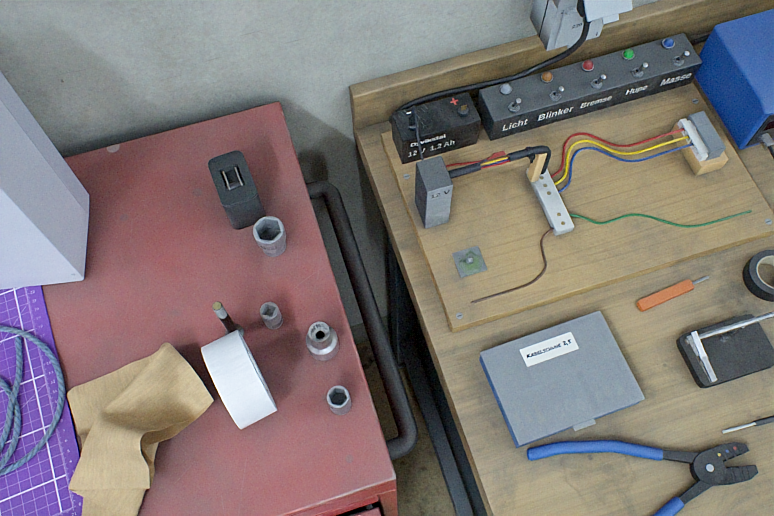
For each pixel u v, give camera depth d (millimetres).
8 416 683
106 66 740
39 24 672
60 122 791
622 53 901
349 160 1030
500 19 862
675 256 836
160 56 750
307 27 777
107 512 653
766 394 787
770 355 792
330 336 682
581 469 759
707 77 927
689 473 755
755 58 866
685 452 753
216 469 670
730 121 907
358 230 1229
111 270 755
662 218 857
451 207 869
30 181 636
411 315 1452
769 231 847
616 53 905
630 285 842
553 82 890
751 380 794
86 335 726
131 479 642
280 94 859
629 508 742
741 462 759
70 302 741
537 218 861
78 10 672
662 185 875
